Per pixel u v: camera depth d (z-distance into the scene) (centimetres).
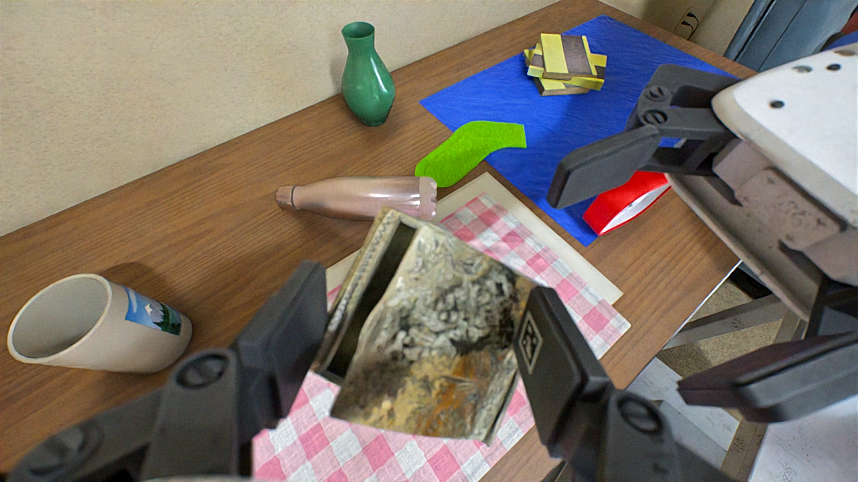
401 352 9.2
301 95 65.8
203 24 48.1
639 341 41.1
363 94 54.4
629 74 71.8
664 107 12.7
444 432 10.3
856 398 39.7
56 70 42.2
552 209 52.1
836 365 7.7
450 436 10.5
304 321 8.9
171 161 59.3
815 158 9.9
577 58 68.0
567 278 45.6
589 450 6.9
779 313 54.1
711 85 13.7
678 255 47.7
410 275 9.1
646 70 72.6
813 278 11.5
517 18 85.5
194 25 47.5
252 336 7.0
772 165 11.3
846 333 8.3
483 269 10.2
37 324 31.2
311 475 33.8
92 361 30.8
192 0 45.4
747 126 11.1
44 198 51.4
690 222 50.8
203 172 56.5
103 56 43.9
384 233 11.4
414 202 45.4
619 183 14.2
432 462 34.3
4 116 42.3
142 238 49.4
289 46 57.6
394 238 12.6
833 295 10.4
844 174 9.5
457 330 10.0
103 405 37.3
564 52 69.3
